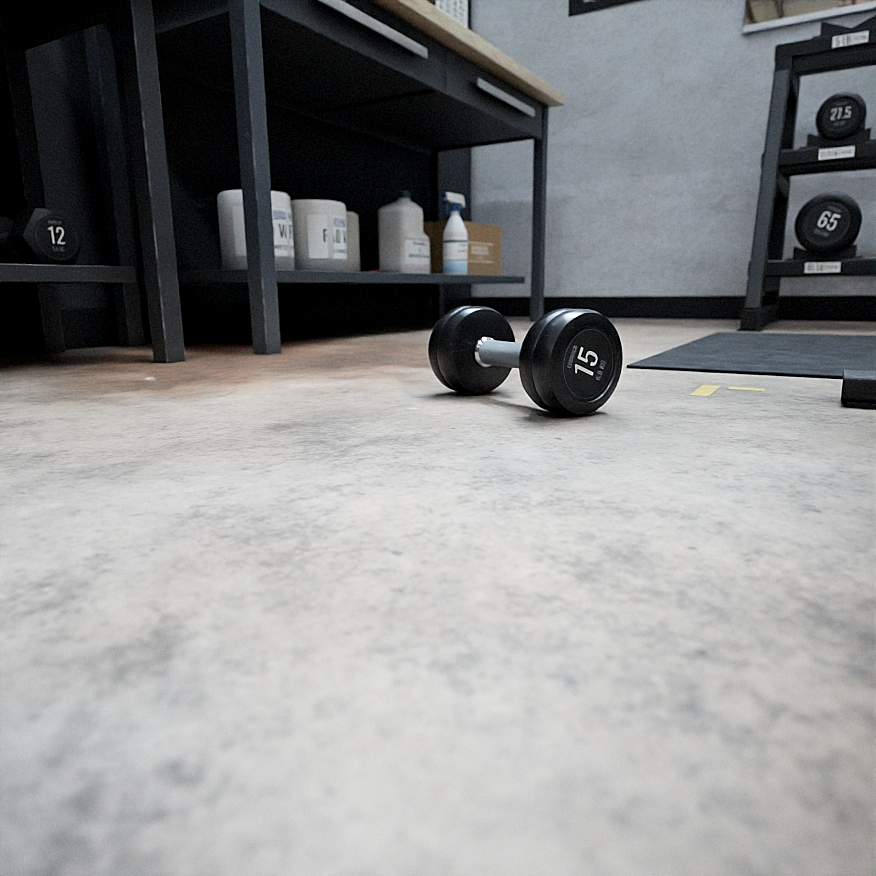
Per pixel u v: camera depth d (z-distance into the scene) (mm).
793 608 294
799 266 2093
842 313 2616
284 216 1724
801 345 1517
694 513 418
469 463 544
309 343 1791
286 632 278
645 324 2542
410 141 2730
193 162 1926
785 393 881
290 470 528
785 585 317
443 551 362
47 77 1560
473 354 863
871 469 514
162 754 205
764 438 622
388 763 200
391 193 2761
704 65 2699
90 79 1607
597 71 2915
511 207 3239
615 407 791
